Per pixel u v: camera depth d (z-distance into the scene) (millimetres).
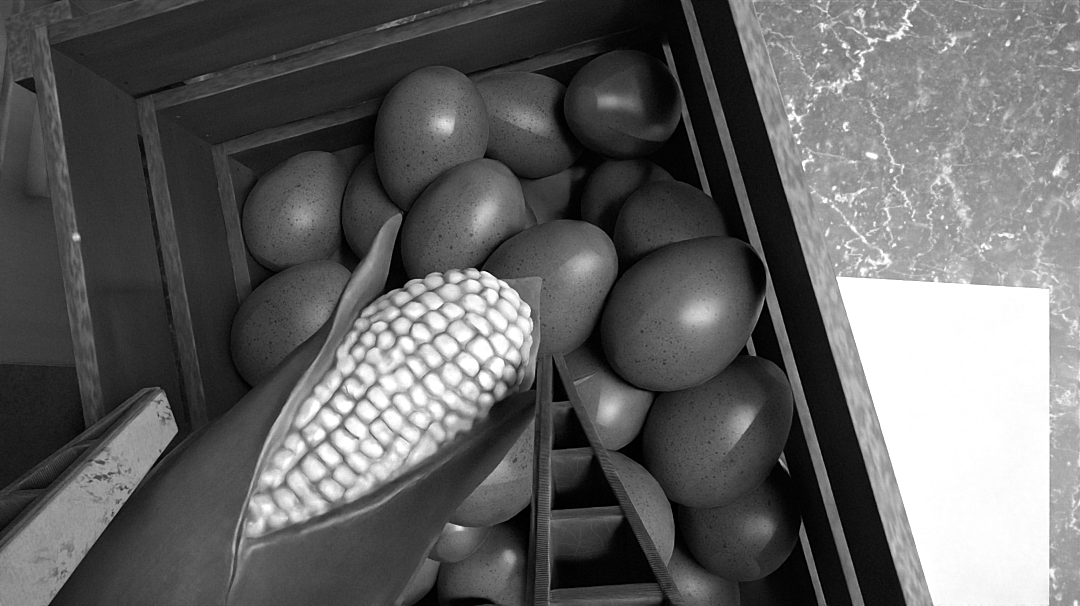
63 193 297
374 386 151
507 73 421
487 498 308
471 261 353
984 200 451
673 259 307
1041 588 422
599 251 317
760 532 343
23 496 128
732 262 304
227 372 385
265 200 422
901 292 449
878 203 457
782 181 268
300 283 376
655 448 330
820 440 302
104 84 339
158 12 302
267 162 475
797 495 366
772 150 270
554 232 321
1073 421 431
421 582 397
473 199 349
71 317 290
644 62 391
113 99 343
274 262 431
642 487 311
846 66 469
